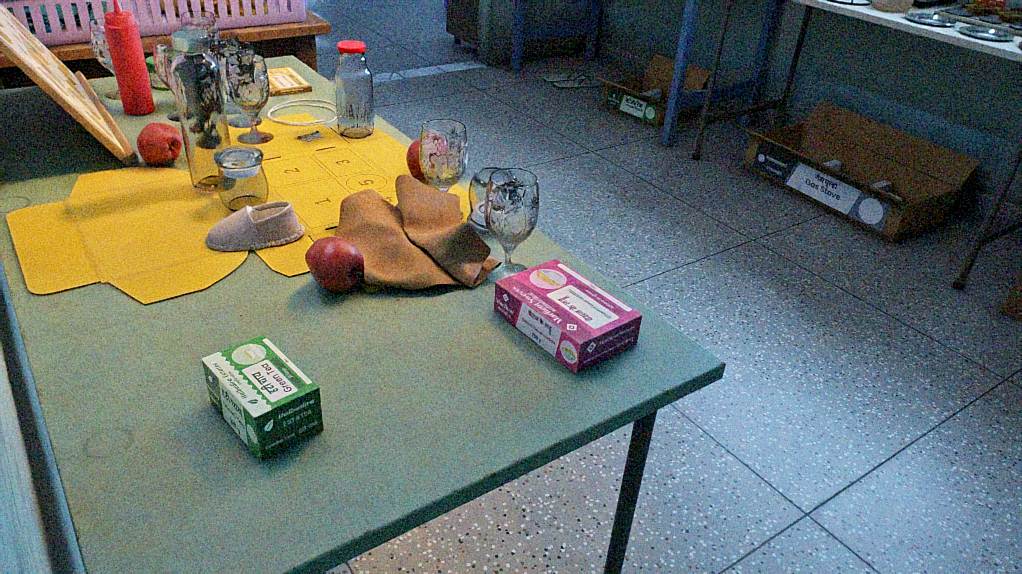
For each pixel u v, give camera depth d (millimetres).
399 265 962
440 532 1568
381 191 1166
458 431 742
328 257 890
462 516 1606
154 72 1468
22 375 1051
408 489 677
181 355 814
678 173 3182
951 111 2979
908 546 1610
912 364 2154
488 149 3276
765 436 1868
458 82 4010
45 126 1305
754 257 2618
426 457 710
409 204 1011
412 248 966
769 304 2373
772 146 3119
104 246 984
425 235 977
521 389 800
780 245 2703
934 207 2809
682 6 3930
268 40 1807
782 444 1848
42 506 701
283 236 1012
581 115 3700
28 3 1489
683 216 2849
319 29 1819
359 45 1269
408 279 930
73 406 739
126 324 853
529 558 1527
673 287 2423
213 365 717
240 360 726
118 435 711
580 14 4485
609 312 856
